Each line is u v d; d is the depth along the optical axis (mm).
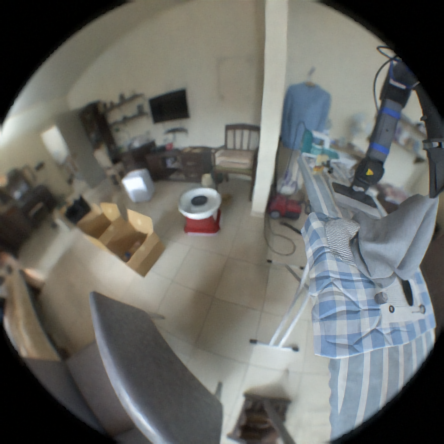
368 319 135
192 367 626
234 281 1076
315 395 397
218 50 915
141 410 126
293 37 593
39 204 1658
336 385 84
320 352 142
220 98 1407
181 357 671
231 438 247
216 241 1375
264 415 333
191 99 1494
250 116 1491
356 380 76
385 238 170
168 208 1795
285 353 656
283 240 1339
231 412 402
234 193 1962
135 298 961
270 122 847
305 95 865
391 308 130
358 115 819
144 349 342
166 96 1356
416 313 97
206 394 331
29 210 1541
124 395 147
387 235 168
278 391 476
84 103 1674
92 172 2570
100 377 248
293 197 1860
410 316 101
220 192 1996
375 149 226
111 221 1480
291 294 955
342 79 734
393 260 158
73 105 1707
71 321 699
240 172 1536
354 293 174
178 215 1682
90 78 1213
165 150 2061
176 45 893
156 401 168
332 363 114
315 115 962
